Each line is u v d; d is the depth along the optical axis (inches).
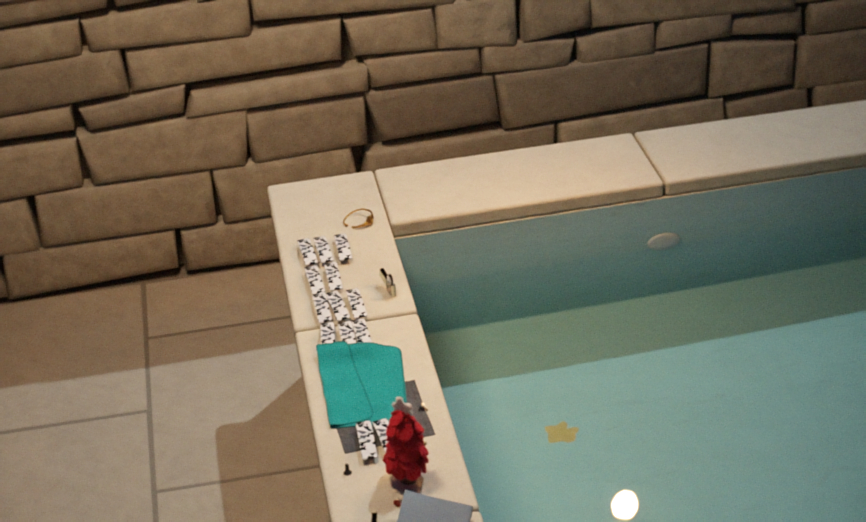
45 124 148.63
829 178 134.60
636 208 132.41
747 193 133.78
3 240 154.85
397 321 116.35
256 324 152.71
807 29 159.66
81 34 146.93
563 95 157.78
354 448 103.74
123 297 158.30
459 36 151.99
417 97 155.07
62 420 141.06
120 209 155.36
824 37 160.02
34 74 145.57
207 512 129.08
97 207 154.70
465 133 159.69
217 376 145.59
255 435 137.59
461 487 99.69
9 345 152.08
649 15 154.76
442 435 104.40
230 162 154.84
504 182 133.25
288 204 132.38
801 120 139.64
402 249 130.19
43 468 135.22
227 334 151.51
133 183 154.36
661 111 161.10
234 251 160.74
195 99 150.35
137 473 133.96
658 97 160.05
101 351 150.23
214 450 136.12
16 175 151.10
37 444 138.23
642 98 159.71
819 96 163.75
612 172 133.55
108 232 156.56
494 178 133.95
